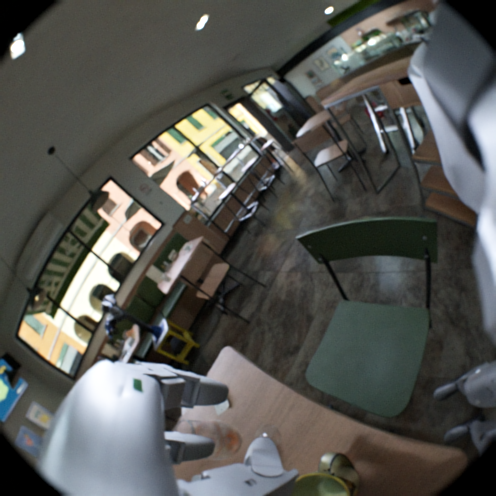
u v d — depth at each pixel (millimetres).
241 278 2316
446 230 737
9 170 532
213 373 500
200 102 3195
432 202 858
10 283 1022
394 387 318
